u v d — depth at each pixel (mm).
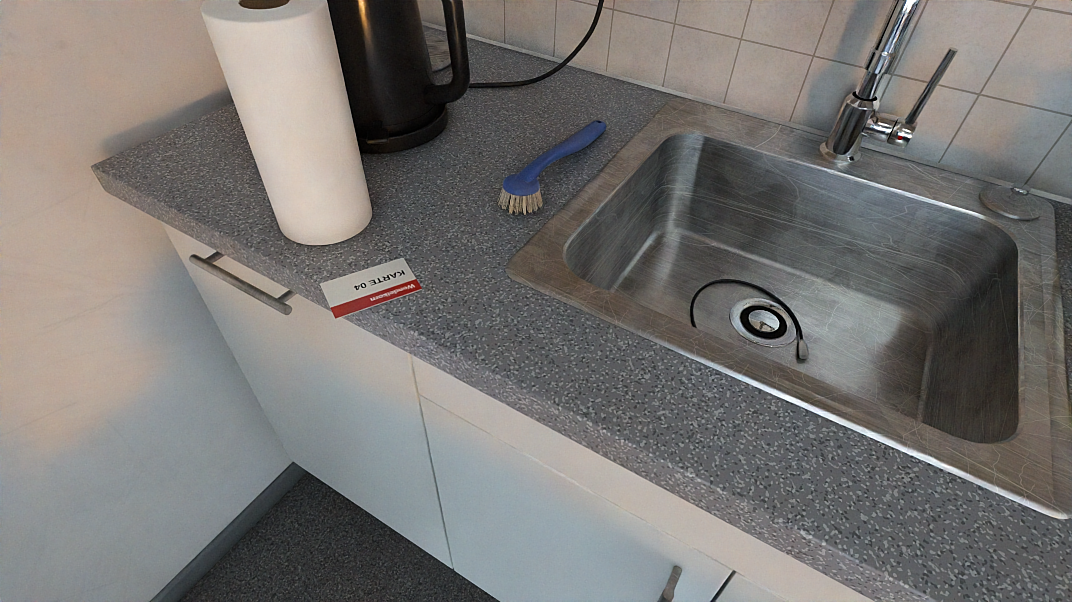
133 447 961
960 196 714
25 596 897
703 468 437
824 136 817
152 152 723
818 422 470
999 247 677
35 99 666
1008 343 561
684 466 437
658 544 609
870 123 721
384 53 675
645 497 564
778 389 488
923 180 737
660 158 807
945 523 412
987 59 675
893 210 733
